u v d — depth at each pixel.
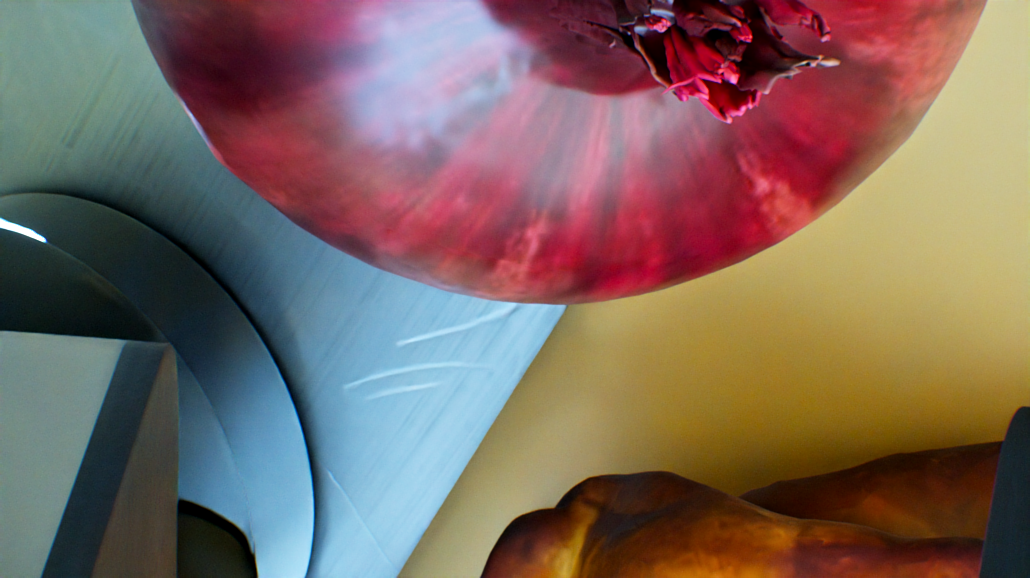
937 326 0.256
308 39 0.191
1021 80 0.244
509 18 0.187
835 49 0.196
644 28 0.169
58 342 0.098
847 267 0.259
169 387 0.101
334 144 0.196
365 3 0.188
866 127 0.204
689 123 0.195
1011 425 0.103
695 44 0.165
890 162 0.253
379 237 0.205
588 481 0.247
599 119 0.193
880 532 0.226
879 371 0.261
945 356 0.257
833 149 0.204
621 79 0.189
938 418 0.259
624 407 0.276
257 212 0.293
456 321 0.285
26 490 0.088
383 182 0.198
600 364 0.275
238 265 0.296
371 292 0.289
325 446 0.299
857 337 0.261
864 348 0.261
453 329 0.285
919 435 0.261
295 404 0.299
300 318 0.295
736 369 0.268
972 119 0.248
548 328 0.279
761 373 0.267
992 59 0.245
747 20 0.160
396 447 0.294
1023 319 0.252
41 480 0.089
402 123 0.193
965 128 0.248
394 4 0.188
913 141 0.251
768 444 0.269
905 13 0.199
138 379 0.096
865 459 0.264
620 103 0.192
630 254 0.205
